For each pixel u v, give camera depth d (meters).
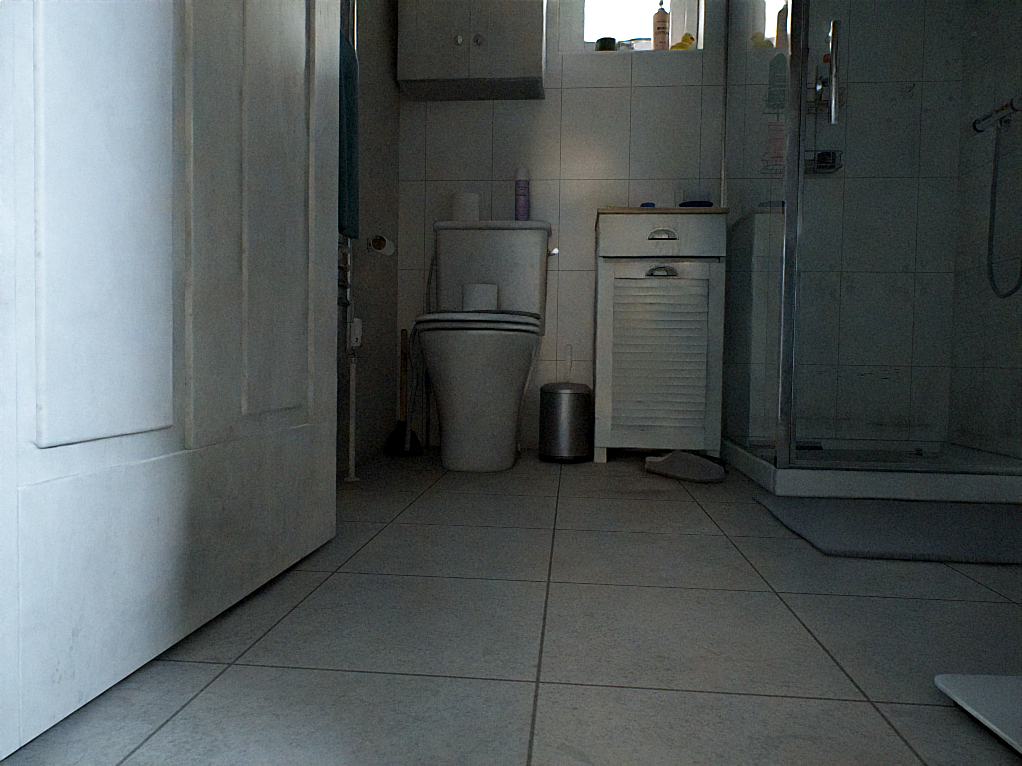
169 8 0.745
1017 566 1.179
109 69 0.656
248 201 0.921
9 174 0.544
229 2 0.858
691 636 0.856
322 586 1.019
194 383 0.801
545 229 2.405
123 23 0.674
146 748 0.595
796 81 1.715
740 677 0.747
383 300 2.452
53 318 0.595
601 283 2.257
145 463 0.716
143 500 0.714
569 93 2.562
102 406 0.657
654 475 2.055
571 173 2.572
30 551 0.572
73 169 0.614
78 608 0.627
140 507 0.710
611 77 2.547
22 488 0.564
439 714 0.659
